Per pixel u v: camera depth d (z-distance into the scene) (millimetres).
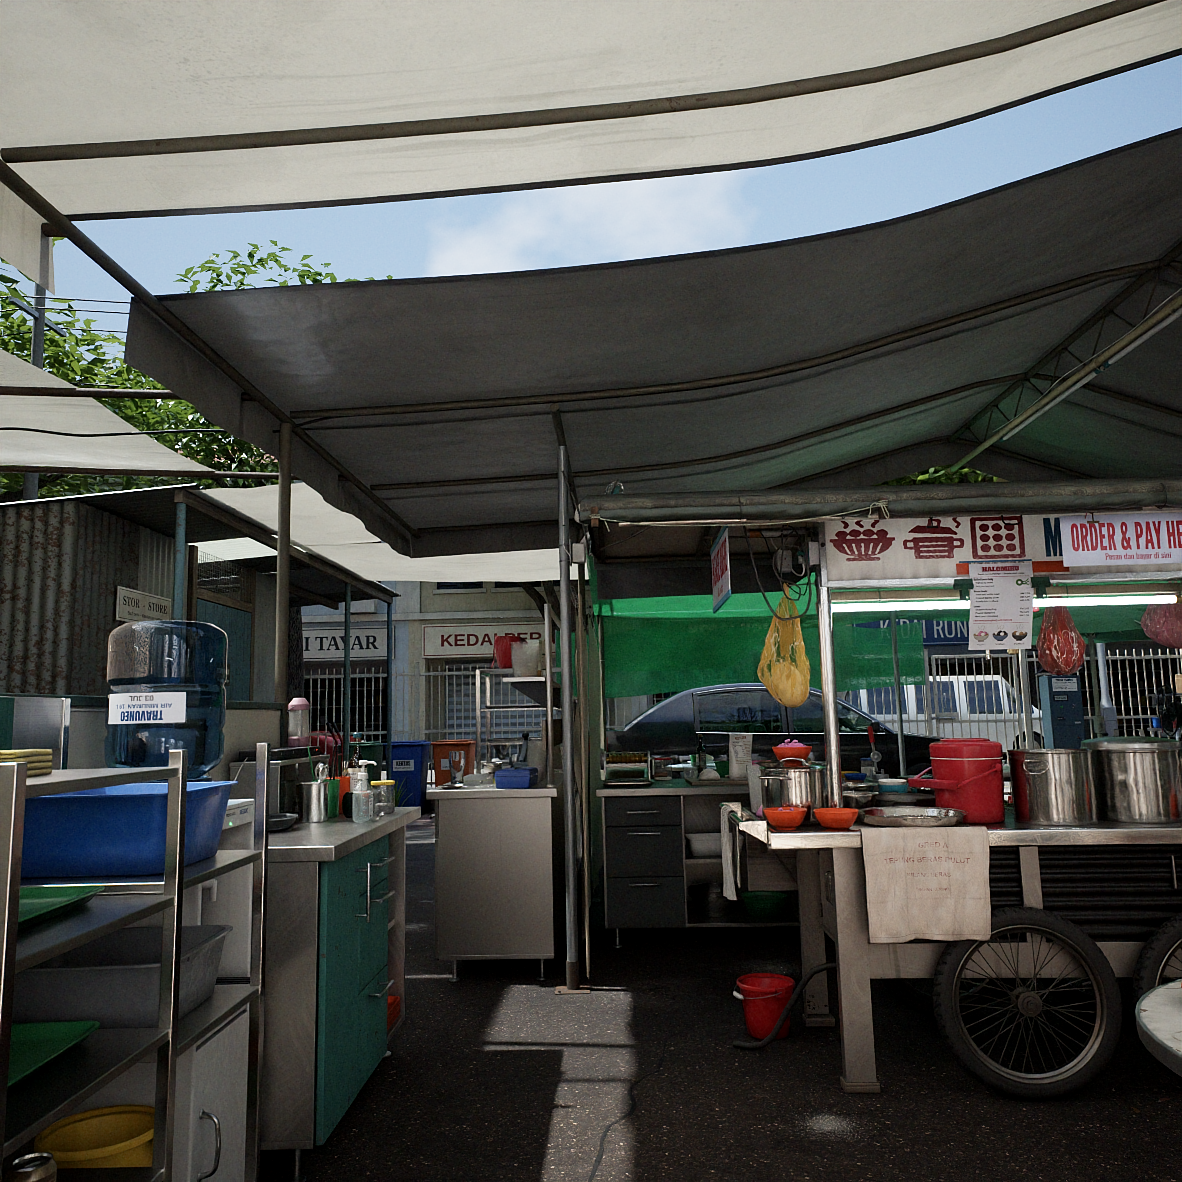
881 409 5290
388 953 3567
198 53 1910
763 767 3428
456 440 4542
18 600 5067
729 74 2105
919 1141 2705
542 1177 2535
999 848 3146
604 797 5054
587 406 4217
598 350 3519
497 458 4890
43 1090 1419
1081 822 3159
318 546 6793
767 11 1909
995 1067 2978
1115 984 2987
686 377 3979
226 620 6928
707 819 5618
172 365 3125
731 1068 3275
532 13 1854
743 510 2823
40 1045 1607
